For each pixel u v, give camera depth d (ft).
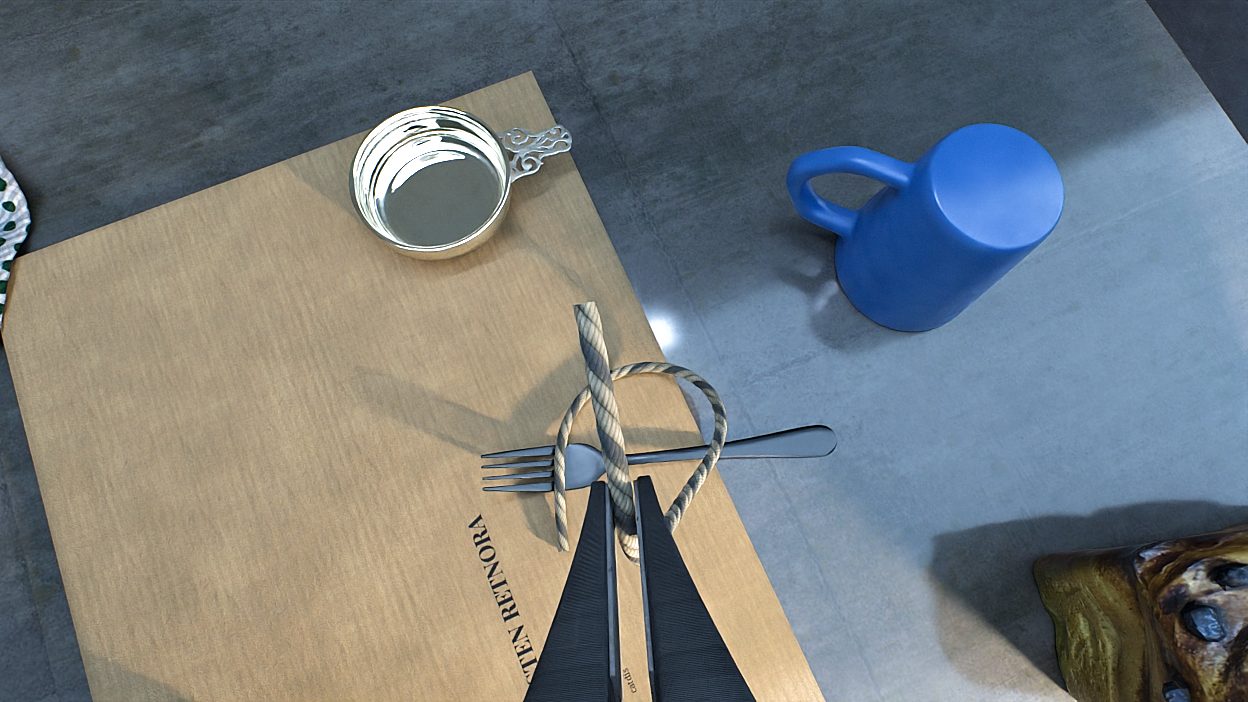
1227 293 1.460
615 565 0.584
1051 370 1.407
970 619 1.288
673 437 1.336
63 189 1.430
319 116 1.489
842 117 1.530
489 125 1.482
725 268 1.437
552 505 1.299
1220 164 1.533
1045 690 1.262
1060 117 1.548
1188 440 1.382
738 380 1.381
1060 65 1.580
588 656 0.474
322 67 1.517
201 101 1.488
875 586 1.296
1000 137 1.123
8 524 1.272
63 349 1.338
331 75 1.513
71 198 1.426
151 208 1.427
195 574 1.249
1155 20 1.618
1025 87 1.563
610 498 0.618
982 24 1.600
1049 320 1.433
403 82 1.515
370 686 1.215
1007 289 1.446
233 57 1.516
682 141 1.503
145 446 1.300
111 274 1.377
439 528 1.282
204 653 1.219
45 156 1.446
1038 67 1.577
